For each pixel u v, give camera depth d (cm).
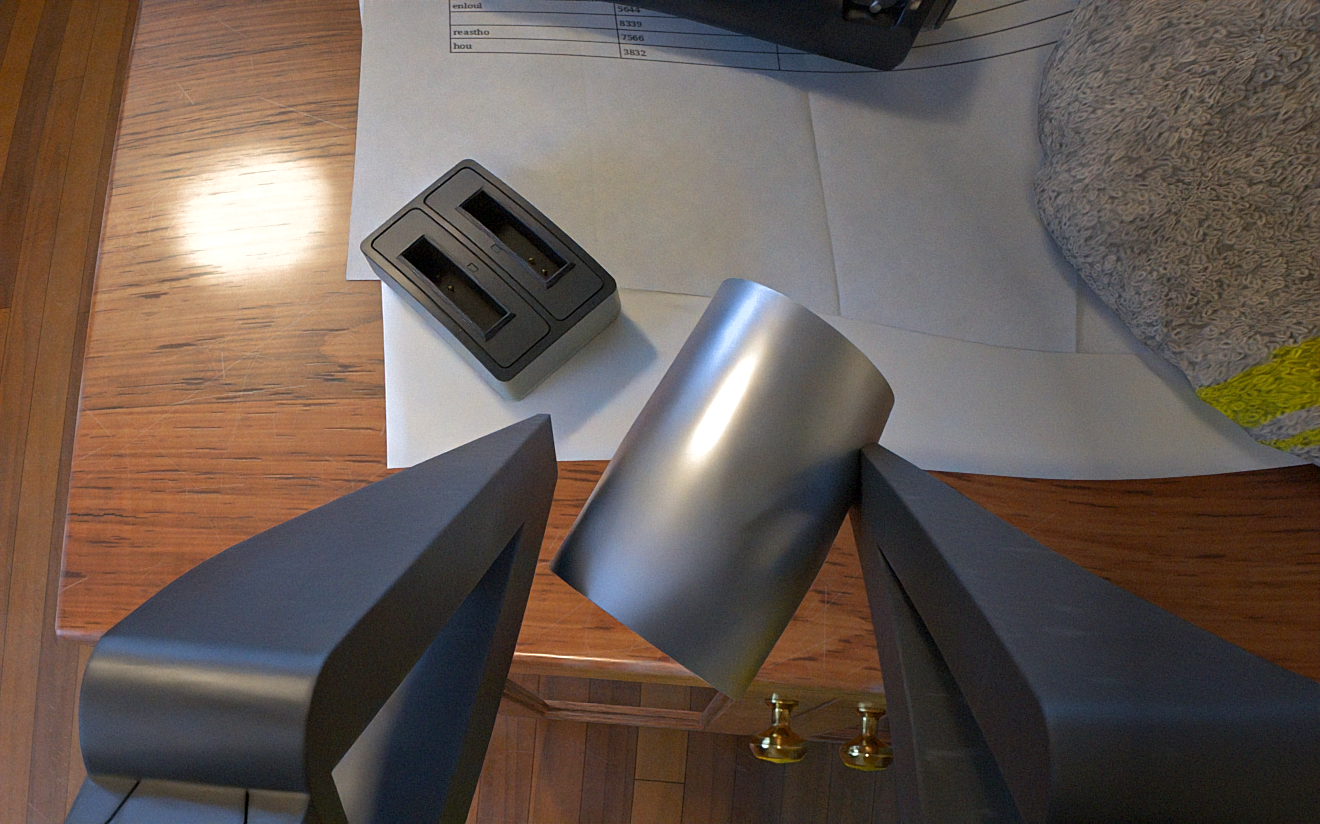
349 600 8.7
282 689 7.9
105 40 141.8
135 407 32.4
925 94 22.2
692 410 11.2
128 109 33.0
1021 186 21.3
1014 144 21.3
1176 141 18.5
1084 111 19.3
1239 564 19.4
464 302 27.2
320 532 10.2
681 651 11.5
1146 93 18.6
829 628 24.3
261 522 30.6
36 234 144.4
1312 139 18.1
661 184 25.8
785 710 50.4
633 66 25.9
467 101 28.2
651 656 26.3
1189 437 19.8
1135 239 18.9
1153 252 18.9
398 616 9.1
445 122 28.5
